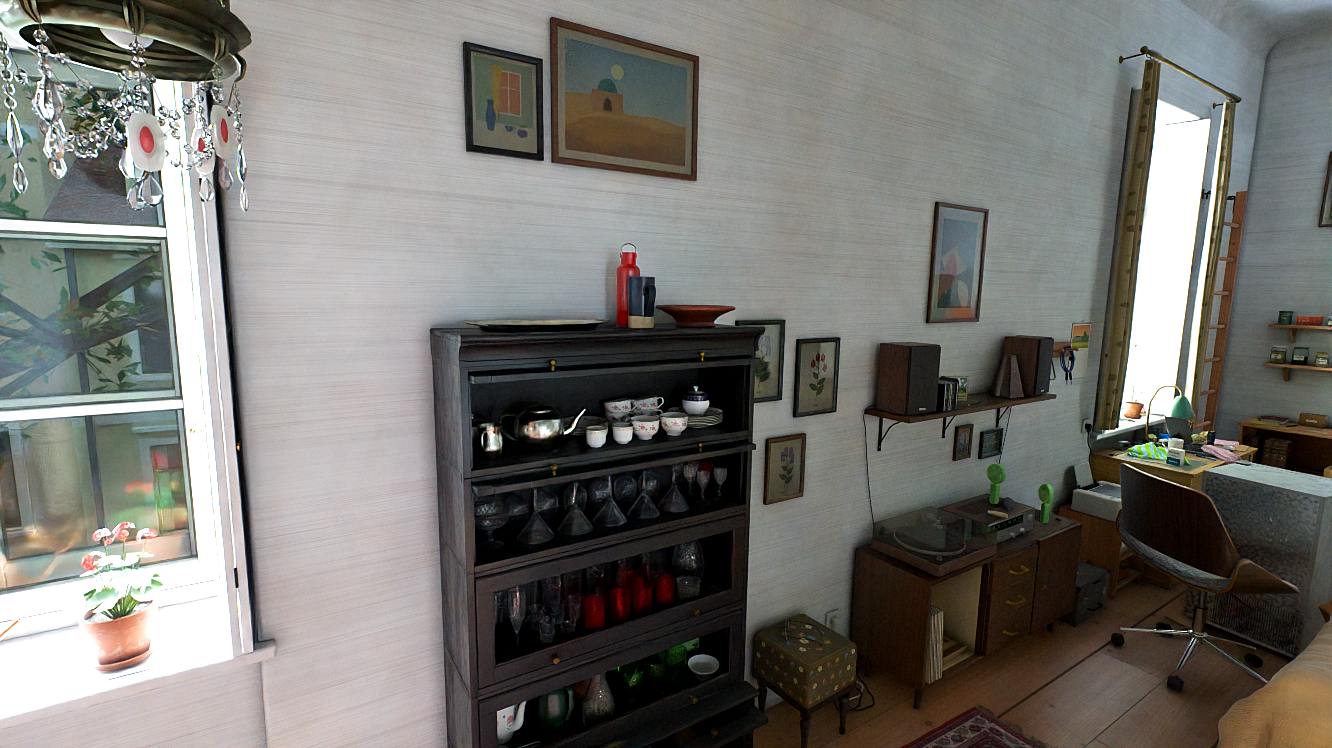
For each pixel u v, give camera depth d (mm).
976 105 2903
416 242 1637
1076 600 3295
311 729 1647
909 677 2597
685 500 2024
